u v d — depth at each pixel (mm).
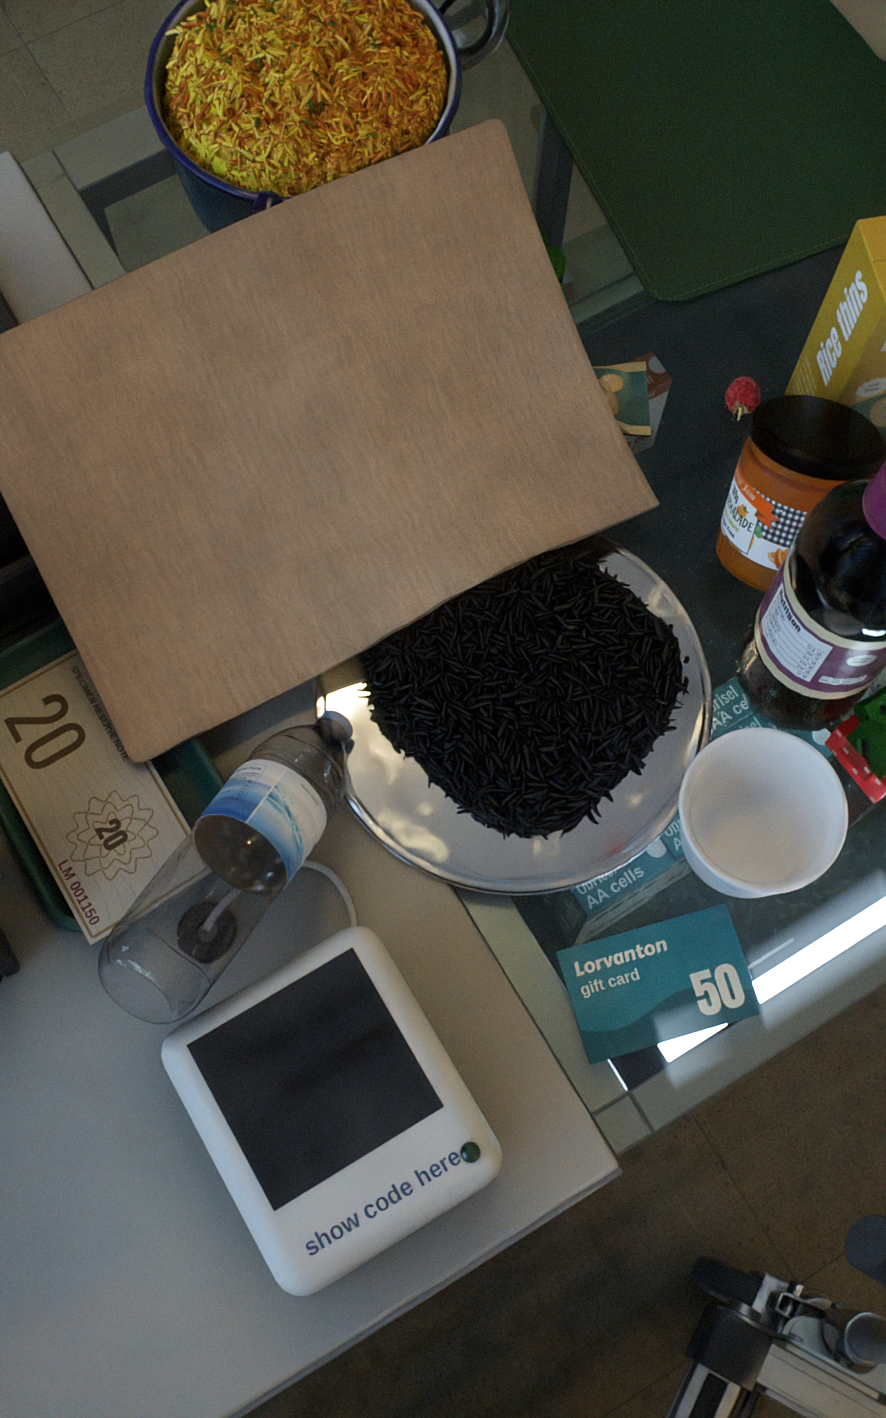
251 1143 616
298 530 741
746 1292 1390
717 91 885
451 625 737
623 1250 1516
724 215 855
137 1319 659
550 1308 1497
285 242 710
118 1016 704
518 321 764
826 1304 1366
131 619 730
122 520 719
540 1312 1496
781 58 894
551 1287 1504
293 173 721
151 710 729
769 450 705
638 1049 700
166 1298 662
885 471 562
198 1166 681
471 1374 1476
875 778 703
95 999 706
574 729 721
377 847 732
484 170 743
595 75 888
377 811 734
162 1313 660
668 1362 1481
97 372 695
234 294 709
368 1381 1473
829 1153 1550
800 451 697
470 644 734
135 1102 691
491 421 761
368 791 737
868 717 700
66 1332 657
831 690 681
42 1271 666
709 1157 1547
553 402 771
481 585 742
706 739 748
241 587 739
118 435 706
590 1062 698
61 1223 673
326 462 739
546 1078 696
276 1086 623
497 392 763
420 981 711
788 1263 1513
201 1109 622
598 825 732
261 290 712
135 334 698
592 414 776
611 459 775
